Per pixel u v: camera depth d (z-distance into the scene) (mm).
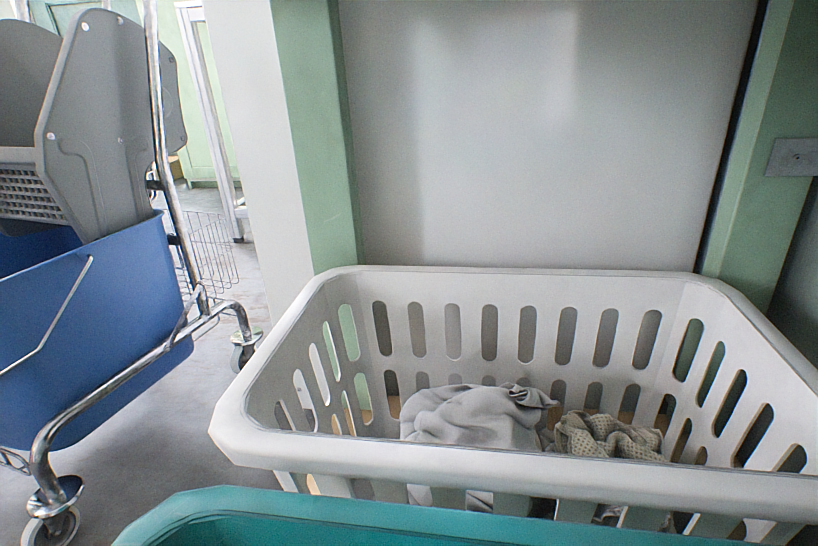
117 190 767
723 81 543
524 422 488
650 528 360
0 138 786
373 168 660
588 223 645
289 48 533
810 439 367
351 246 635
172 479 806
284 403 471
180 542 300
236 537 308
